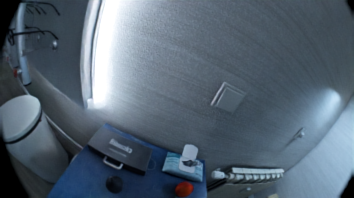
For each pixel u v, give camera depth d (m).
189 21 0.238
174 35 0.257
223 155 0.459
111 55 0.289
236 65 0.276
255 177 0.449
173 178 0.322
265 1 0.183
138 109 0.370
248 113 0.342
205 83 0.308
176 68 0.296
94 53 0.287
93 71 0.318
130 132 0.435
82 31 0.174
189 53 0.275
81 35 0.179
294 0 0.153
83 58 0.218
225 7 0.212
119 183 0.194
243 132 0.383
